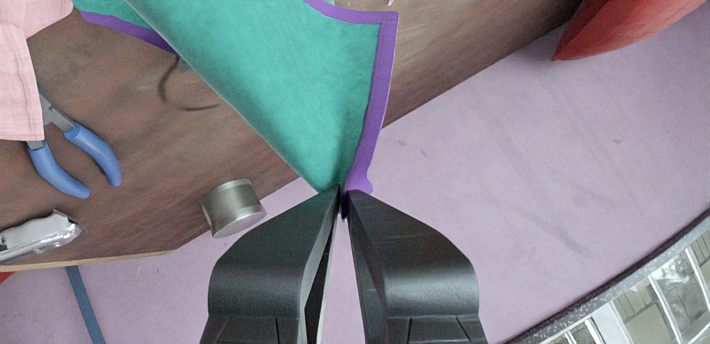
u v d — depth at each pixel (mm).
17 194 289
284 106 133
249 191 569
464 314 70
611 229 625
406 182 710
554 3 549
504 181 676
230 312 70
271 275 71
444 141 708
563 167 658
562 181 655
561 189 654
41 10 159
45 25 168
